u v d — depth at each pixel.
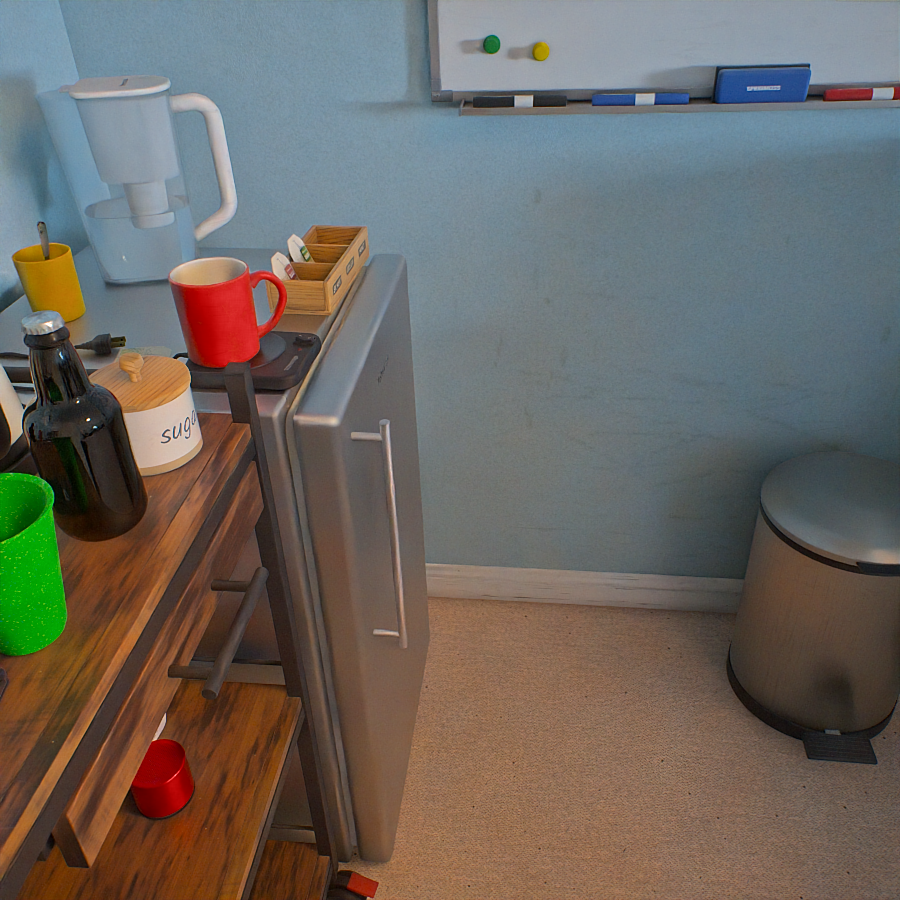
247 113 1.349
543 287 1.453
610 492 1.671
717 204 1.347
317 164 1.380
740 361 1.489
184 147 1.389
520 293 1.463
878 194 1.314
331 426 0.884
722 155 1.306
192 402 0.768
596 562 1.772
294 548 0.981
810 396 1.512
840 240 1.358
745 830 1.391
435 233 1.421
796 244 1.368
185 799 0.921
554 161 1.337
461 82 1.276
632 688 1.634
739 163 1.310
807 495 1.384
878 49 1.197
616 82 1.253
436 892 1.322
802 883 1.319
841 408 1.518
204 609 0.726
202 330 0.896
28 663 0.581
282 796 1.248
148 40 1.307
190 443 0.768
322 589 1.013
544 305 1.471
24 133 1.215
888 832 1.384
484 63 1.258
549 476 1.666
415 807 1.441
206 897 0.845
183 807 0.922
